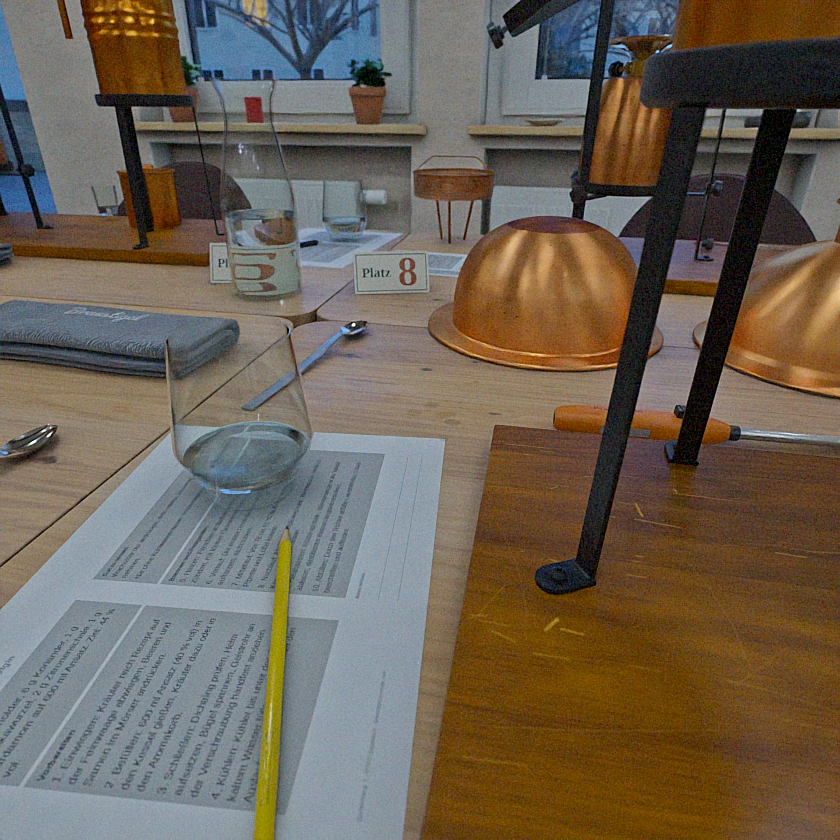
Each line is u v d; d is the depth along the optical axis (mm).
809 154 1739
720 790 195
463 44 1747
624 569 289
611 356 577
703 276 797
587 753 206
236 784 215
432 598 298
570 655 243
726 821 187
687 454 369
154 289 801
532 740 210
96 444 432
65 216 1211
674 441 394
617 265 573
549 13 841
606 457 256
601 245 574
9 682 253
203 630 279
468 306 609
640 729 214
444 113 1842
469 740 210
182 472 399
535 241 572
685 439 364
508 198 1923
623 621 259
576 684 231
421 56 1785
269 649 269
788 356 532
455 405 492
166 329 565
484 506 334
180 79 903
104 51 842
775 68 167
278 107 2056
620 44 768
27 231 1064
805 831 184
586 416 432
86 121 2105
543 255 562
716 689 229
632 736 212
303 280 846
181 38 2025
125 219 1182
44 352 556
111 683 253
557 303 557
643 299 223
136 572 313
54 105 2103
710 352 335
